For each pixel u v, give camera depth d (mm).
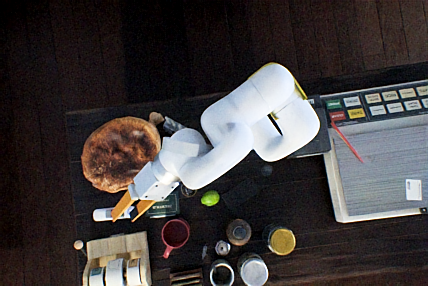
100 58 2227
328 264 1220
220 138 717
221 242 1202
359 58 2277
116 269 1092
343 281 2114
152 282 1196
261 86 713
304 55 2269
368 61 2276
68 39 2235
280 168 1254
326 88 1293
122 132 1135
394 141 1156
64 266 2078
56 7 2255
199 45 2257
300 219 1235
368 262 1225
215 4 2291
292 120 789
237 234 1054
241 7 2294
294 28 2288
